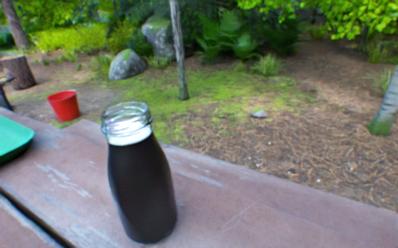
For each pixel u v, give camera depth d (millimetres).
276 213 243
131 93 2763
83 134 1087
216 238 224
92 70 3990
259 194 668
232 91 2535
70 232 245
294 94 2309
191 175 766
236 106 2178
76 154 377
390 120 1503
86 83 3310
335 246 207
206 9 3692
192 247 218
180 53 2212
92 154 373
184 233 232
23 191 309
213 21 3672
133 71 3358
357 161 1358
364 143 1504
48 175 335
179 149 907
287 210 610
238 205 257
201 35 4285
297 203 628
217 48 3326
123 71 3256
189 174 771
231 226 234
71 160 364
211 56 3483
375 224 553
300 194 654
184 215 251
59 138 431
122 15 10524
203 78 3037
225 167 787
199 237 226
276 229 227
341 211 593
